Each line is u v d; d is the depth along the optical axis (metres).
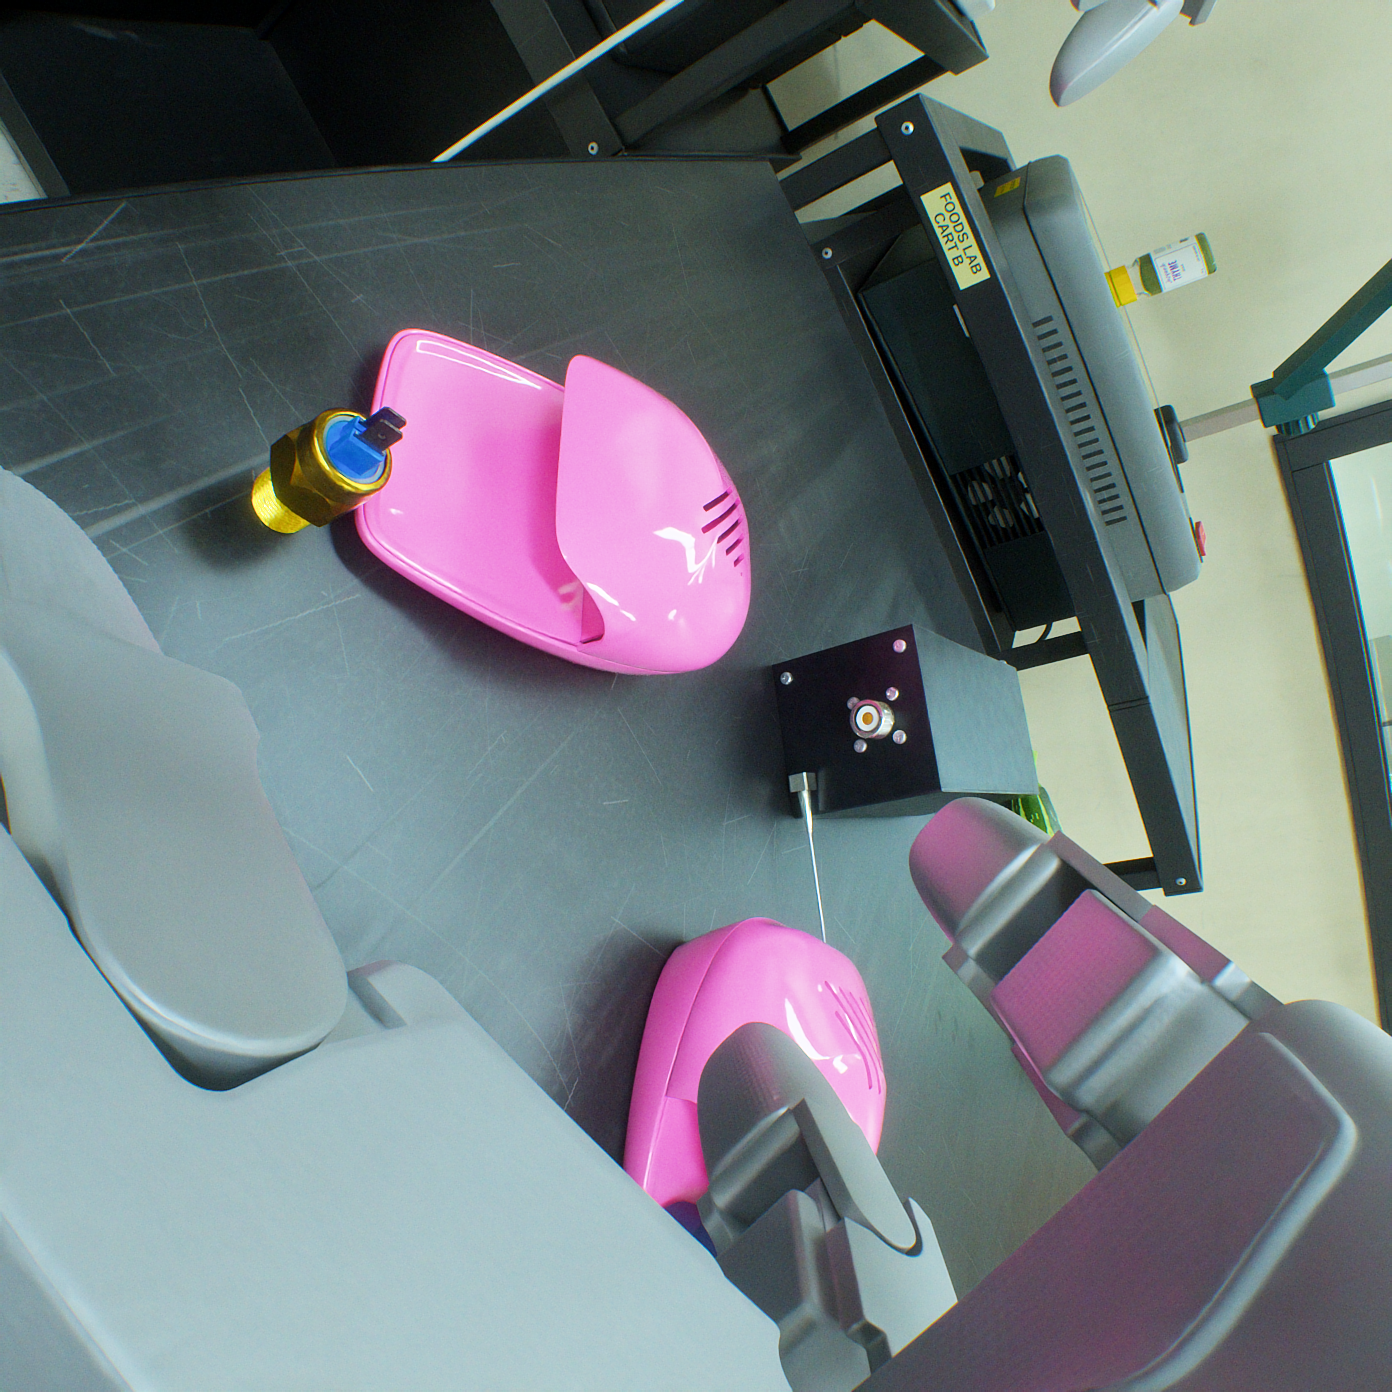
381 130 1.132
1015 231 0.671
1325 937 1.497
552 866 0.264
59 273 0.174
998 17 1.005
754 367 0.461
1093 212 1.088
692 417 0.394
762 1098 0.138
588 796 0.283
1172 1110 0.062
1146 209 1.059
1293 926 1.515
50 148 0.840
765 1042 0.152
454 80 1.057
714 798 0.341
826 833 0.408
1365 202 0.944
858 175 0.623
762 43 0.550
